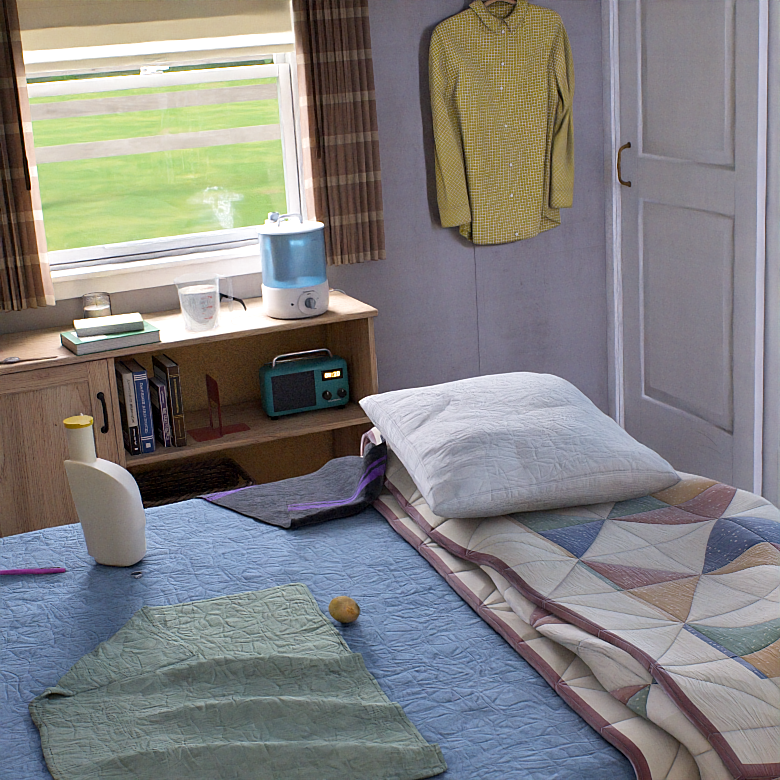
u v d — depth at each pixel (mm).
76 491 2569
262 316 4035
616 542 2400
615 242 4727
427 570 2490
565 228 4689
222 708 2011
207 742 1951
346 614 2268
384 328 4507
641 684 1922
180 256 4203
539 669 2085
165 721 2009
